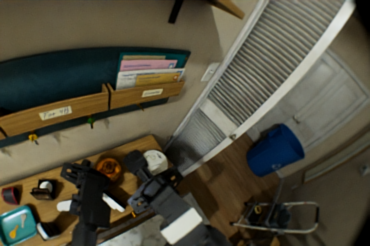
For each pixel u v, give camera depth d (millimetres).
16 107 236
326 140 1239
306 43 336
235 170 1815
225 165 1820
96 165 547
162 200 207
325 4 204
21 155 358
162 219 554
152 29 301
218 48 496
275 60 472
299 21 324
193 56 464
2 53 153
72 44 231
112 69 325
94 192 252
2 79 176
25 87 221
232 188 1605
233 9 206
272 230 844
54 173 492
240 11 218
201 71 572
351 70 745
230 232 1213
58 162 521
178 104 710
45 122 278
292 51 394
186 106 786
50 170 492
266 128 2110
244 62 595
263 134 2184
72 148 505
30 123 251
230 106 742
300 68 391
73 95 317
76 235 185
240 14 225
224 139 852
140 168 298
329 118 1167
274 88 525
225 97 757
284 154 1402
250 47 536
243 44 562
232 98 723
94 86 335
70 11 179
